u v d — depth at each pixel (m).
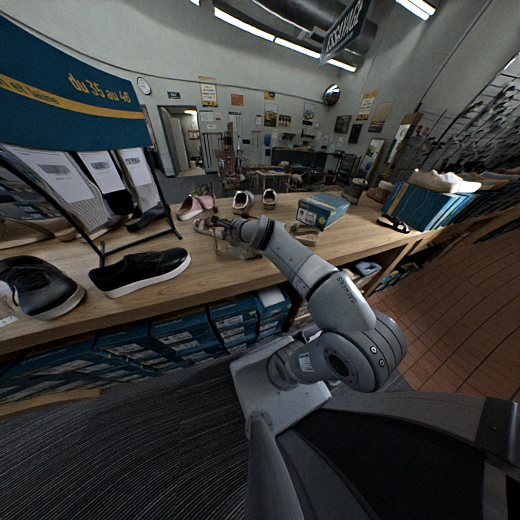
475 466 0.113
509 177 0.807
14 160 3.300
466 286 1.477
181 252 0.431
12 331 0.274
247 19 2.657
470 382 0.811
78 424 0.630
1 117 0.237
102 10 2.646
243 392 0.456
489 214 1.128
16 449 0.601
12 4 2.545
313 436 0.265
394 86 3.175
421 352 0.945
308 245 0.566
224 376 0.859
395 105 3.237
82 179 0.369
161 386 0.783
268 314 0.723
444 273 1.648
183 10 2.825
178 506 0.495
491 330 1.080
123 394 0.725
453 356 0.918
